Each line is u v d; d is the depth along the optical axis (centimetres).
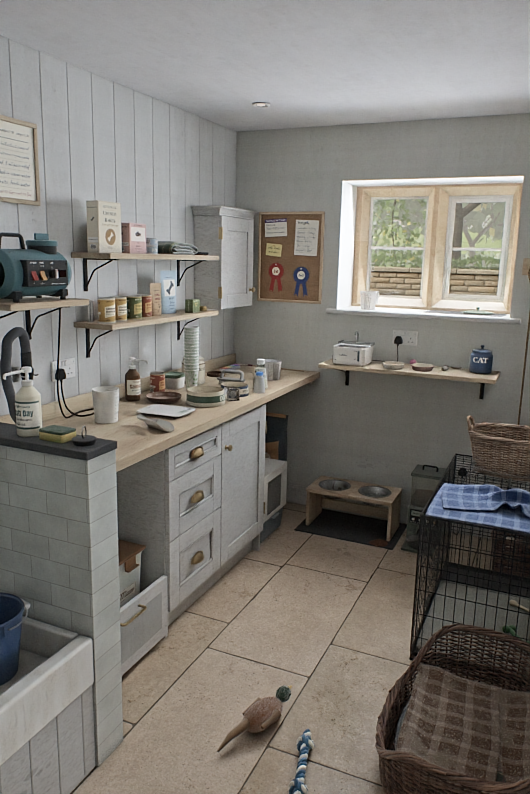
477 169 351.7
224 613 297.0
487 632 241.4
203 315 347.7
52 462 190.9
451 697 228.6
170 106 336.0
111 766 206.7
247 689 245.1
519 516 251.3
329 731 224.2
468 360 371.6
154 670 255.1
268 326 419.0
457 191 389.4
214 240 365.2
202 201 375.1
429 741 207.7
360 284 422.1
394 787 190.1
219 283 369.0
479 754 202.5
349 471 414.0
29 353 252.6
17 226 250.9
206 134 371.4
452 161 356.1
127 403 310.1
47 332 271.8
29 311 260.4
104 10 208.6
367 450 406.5
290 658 264.7
